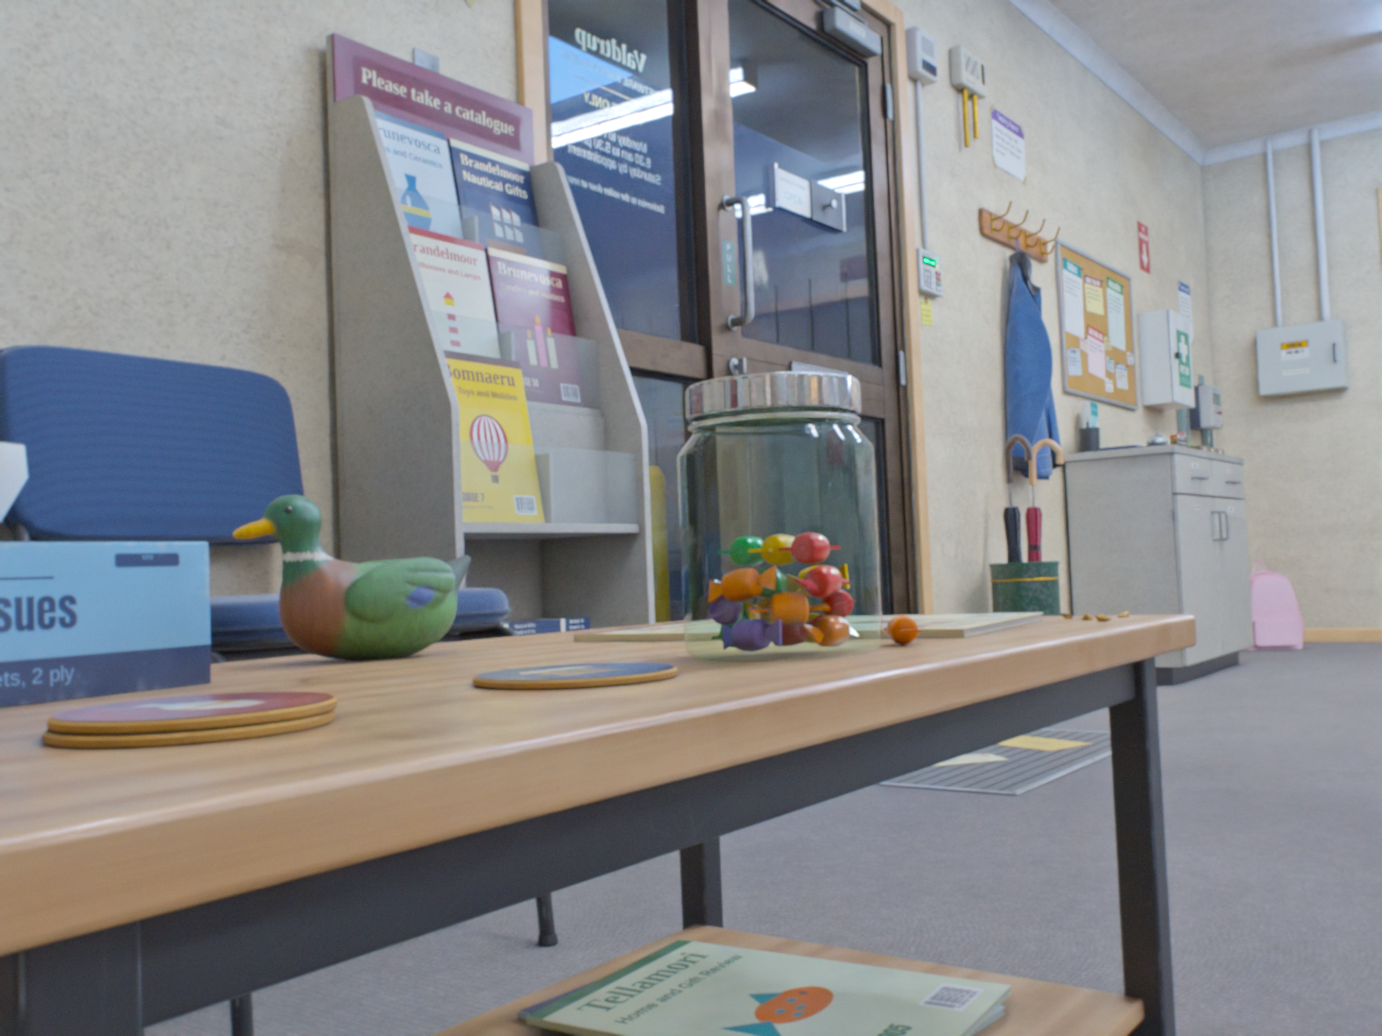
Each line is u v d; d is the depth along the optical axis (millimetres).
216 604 1361
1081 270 5133
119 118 1845
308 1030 1389
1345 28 5224
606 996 960
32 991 286
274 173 2055
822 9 3580
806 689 514
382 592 798
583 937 1704
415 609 812
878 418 3732
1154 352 5684
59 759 380
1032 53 4863
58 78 1776
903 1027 871
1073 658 756
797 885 1935
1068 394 4962
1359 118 6308
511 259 2294
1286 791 2521
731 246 3136
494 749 372
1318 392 6448
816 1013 905
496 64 2486
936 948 1591
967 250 4261
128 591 627
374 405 2043
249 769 342
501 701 504
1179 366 5717
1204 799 2475
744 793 528
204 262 1943
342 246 2096
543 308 2336
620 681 551
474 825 363
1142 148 5957
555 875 434
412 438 1987
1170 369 5643
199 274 1935
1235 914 1686
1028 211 4471
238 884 302
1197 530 4777
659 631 925
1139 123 5942
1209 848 2066
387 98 2202
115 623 620
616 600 2340
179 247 1911
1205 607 4804
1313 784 2584
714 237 3065
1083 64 5328
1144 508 4654
